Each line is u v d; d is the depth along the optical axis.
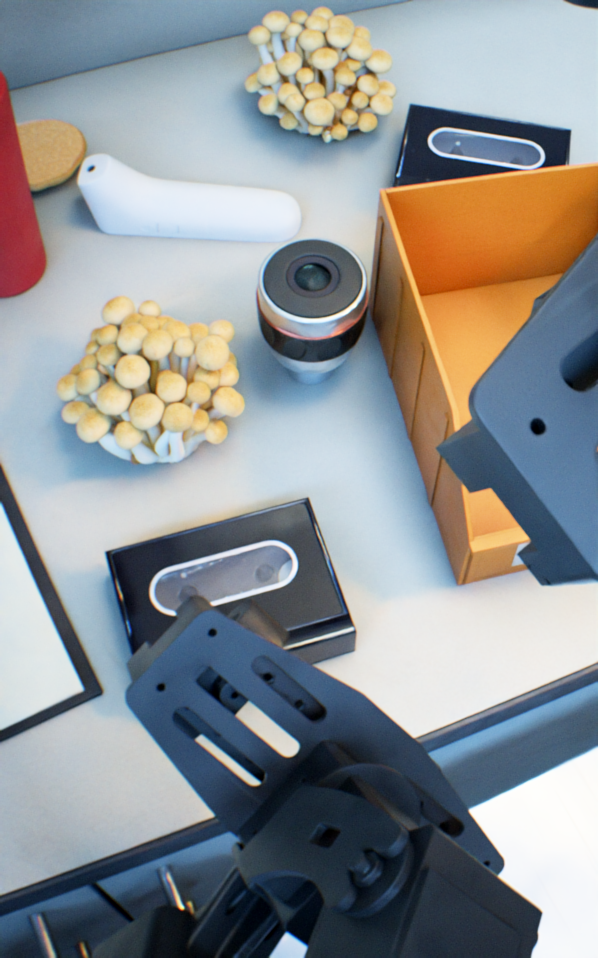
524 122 0.828
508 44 0.916
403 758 0.403
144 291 0.728
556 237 0.760
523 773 0.910
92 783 0.566
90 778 0.567
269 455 0.687
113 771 0.572
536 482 0.197
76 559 0.627
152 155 0.787
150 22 0.809
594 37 0.941
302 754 0.386
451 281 0.762
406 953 0.264
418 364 0.647
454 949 0.276
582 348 0.222
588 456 0.202
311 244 0.665
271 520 0.632
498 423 0.196
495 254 0.753
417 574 0.668
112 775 0.571
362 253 0.778
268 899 0.336
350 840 0.303
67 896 0.620
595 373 0.222
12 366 0.680
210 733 0.386
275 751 0.382
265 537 0.627
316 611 0.611
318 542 0.632
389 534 0.677
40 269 0.710
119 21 0.794
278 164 0.804
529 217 0.732
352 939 0.278
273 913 0.350
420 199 0.682
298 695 0.399
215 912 0.351
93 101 0.802
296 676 0.384
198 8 0.821
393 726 0.400
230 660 0.373
